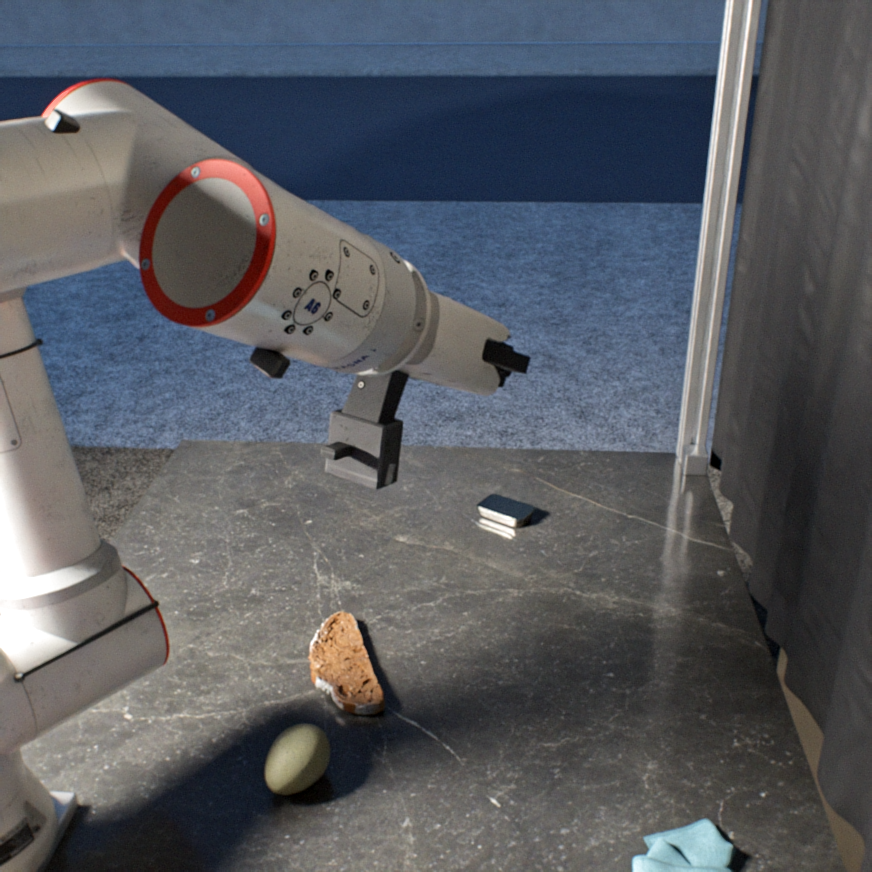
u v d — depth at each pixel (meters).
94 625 0.901
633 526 1.456
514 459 1.651
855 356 0.952
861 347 0.942
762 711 1.102
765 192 1.327
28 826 0.895
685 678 1.154
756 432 1.325
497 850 0.937
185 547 1.419
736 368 1.455
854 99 0.991
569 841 0.945
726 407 1.559
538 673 1.164
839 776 0.959
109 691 0.930
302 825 0.966
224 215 0.456
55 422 0.886
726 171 1.427
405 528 1.459
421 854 0.934
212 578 1.348
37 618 0.883
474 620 1.258
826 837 0.946
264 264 0.442
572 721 1.092
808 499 1.111
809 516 1.109
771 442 1.289
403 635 1.232
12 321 0.847
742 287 1.471
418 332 0.580
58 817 0.956
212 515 1.499
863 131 0.951
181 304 0.462
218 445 1.710
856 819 0.950
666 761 1.037
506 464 1.635
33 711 0.865
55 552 0.885
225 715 1.107
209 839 0.953
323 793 1.003
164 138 0.503
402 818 0.973
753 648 1.201
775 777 1.015
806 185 1.154
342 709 1.107
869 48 0.930
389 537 1.437
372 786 1.010
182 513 1.505
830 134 1.039
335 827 0.964
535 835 0.952
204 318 0.455
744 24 1.340
